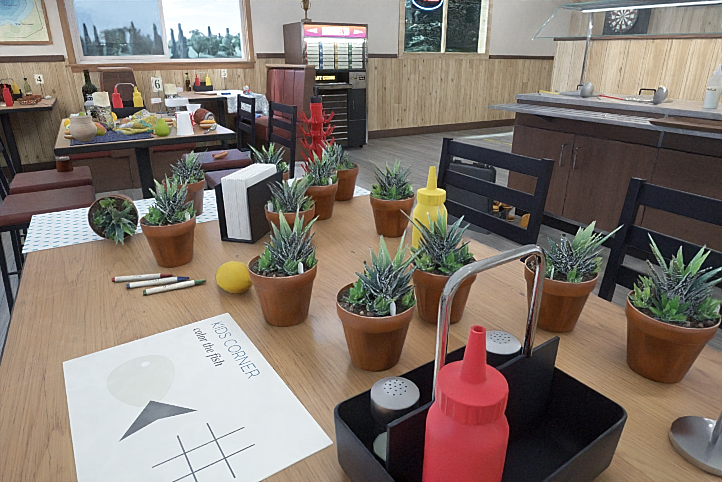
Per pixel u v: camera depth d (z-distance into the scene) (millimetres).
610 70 3181
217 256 806
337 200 1118
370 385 488
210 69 5130
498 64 7302
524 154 3075
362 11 5834
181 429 426
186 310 633
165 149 4079
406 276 499
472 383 266
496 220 1257
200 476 377
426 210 674
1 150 2454
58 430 424
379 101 6395
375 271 513
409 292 524
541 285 347
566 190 2855
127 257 802
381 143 6186
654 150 2341
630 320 490
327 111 5449
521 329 588
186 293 679
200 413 446
